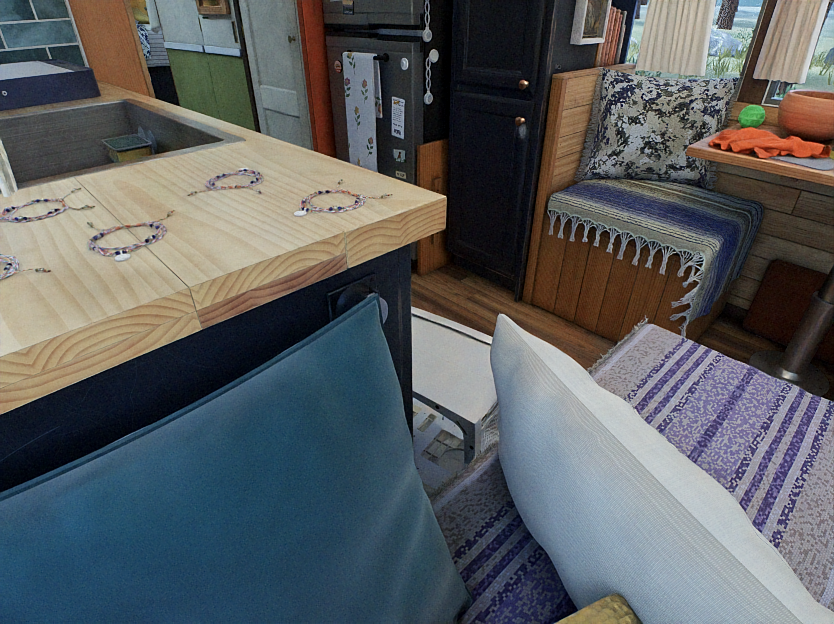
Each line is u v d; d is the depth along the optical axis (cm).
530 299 199.6
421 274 221.3
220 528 31.7
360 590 38.6
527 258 193.0
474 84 172.2
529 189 174.8
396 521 42.3
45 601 27.1
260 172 58.6
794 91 143.4
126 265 38.3
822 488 70.0
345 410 39.1
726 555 36.4
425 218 50.3
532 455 54.1
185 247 41.0
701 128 165.4
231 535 31.9
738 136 132.0
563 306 189.6
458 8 163.9
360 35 186.1
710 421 81.9
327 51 204.7
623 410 50.9
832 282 141.2
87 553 28.2
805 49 143.0
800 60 144.6
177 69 311.7
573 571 49.0
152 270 37.5
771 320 176.0
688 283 149.3
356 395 40.2
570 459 48.5
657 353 97.9
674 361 95.5
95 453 32.5
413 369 111.0
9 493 29.5
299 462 35.1
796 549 62.7
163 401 39.2
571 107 162.4
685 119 164.0
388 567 40.8
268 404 36.1
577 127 170.3
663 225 147.5
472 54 168.3
